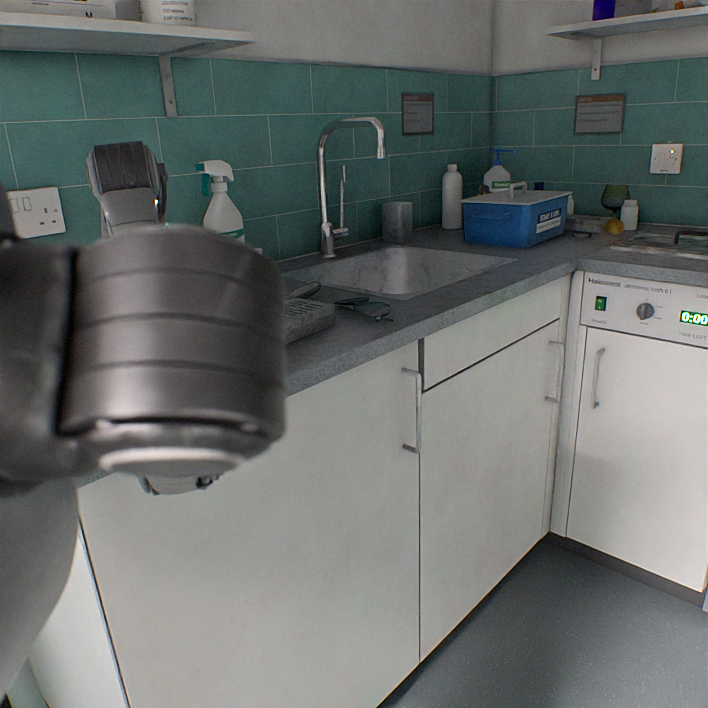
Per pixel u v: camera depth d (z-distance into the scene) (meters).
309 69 1.487
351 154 1.656
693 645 1.446
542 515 1.681
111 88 1.146
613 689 1.346
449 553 1.313
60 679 1.042
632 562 1.586
